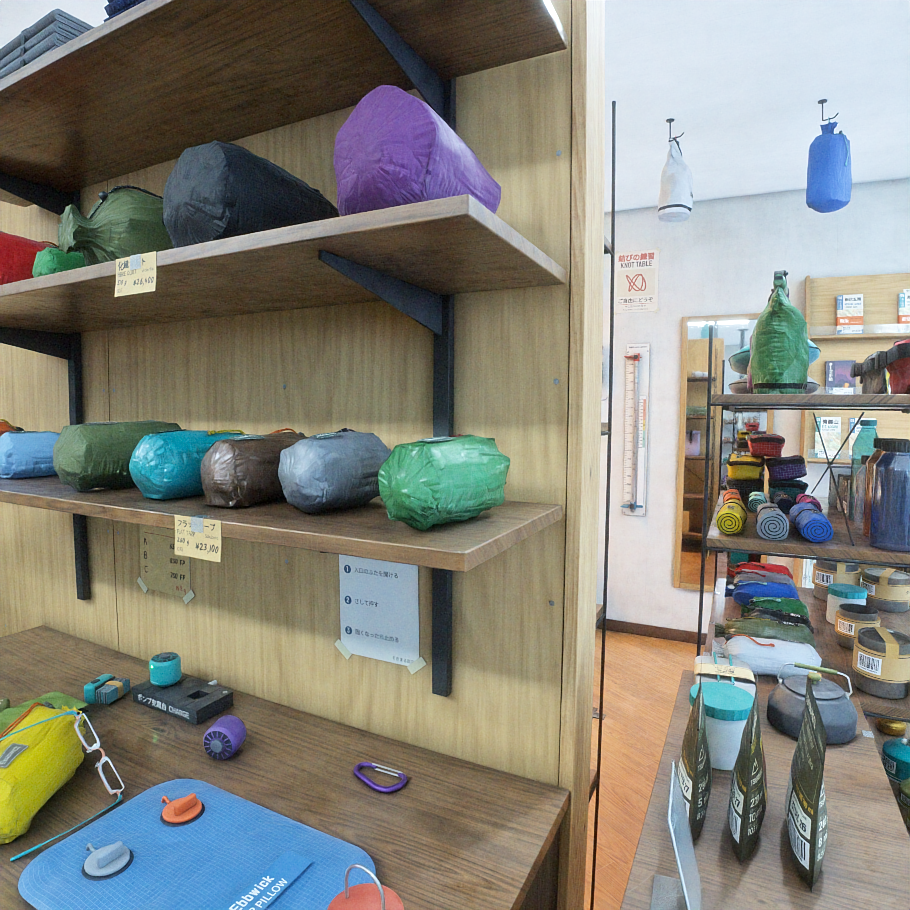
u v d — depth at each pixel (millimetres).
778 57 1843
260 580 1036
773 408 1878
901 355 1084
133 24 665
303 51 731
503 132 791
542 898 740
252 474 708
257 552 1035
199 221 649
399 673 914
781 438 1698
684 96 2114
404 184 546
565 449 777
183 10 644
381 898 460
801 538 1208
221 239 608
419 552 520
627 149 2575
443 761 860
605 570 1215
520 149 781
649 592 3429
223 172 641
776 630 1302
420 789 793
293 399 979
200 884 589
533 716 817
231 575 1068
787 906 584
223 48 720
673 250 3267
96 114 877
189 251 630
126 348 1170
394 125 537
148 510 687
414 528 600
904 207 2767
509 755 837
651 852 671
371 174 546
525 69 772
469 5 644
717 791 783
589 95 746
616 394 3455
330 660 975
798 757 682
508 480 815
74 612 1308
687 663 3057
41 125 904
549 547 794
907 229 2768
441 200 492
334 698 976
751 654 1220
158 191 1106
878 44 1738
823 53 1806
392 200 553
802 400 1123
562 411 776
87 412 1241
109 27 678
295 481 636
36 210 1298
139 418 1162
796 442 3047
